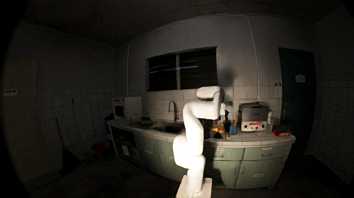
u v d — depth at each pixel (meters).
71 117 1.058
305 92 0.893
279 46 0.983
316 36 0.623
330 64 0.493
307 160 0.742
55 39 0.600
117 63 2.048
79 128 1.192
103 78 1.794
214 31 1.297
